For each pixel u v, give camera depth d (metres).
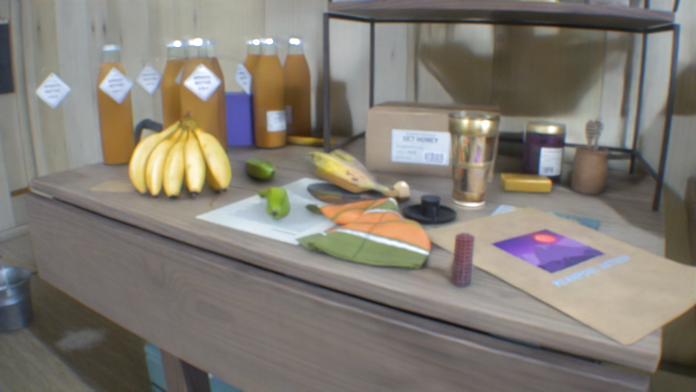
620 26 1.010
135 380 1.562
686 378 1.105
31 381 1.497
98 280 0.922
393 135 1.064
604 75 1.115
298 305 0.637
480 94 1.295
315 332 0.633
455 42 1.295
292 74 1.407
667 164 1.083
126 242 0.827
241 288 0.689
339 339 0.614
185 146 0.928
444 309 0.553
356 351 0.604
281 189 0.834
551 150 0.978
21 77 2.629
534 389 0.487
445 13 0.970
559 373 0.468
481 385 0.520
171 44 1.112
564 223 0.775
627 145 1.125
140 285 0.836
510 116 1.267
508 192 0.957
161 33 1.896
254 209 0.853
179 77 1.115
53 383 1.503
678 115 1.044
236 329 0.719
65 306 2.006
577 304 0.529
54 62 2.416
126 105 1.152
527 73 1.216
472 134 0.808
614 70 1.100
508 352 0.497
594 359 0.484
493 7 0.833
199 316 0.761
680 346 1.150
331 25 1.482
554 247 0.682
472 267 0.633
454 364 0.532
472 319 0.537
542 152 0.983
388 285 0.588
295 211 0.843
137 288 0.845
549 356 0.486
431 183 1.017
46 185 1.015
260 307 0.677
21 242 2.680
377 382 0.598
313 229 0.762
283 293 0.646
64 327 1.845
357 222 0.730
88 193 0.946
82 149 2.430
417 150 1.057
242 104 1.360
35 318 1.892
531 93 1.223
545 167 0.989
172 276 0.774
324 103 1.016
